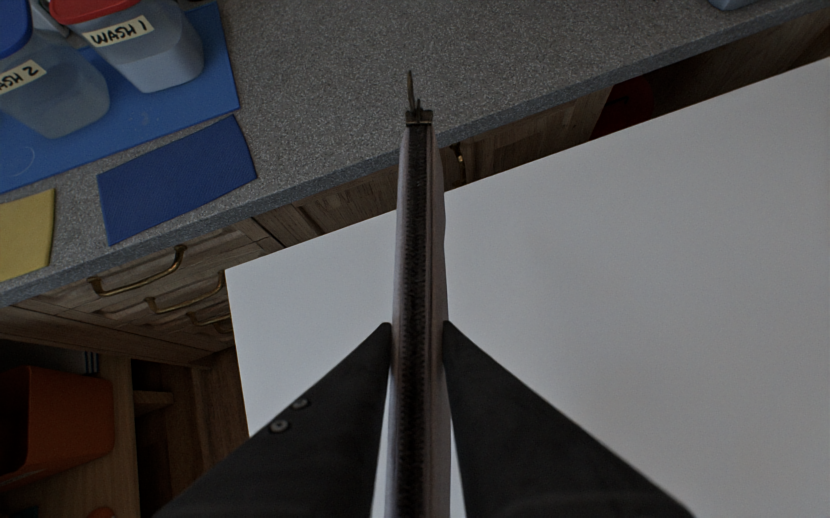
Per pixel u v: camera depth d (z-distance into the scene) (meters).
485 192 0.548
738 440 0.412
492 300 0.493
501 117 0.615
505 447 0.058
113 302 0.786
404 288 0.115
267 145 0.624
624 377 0.445
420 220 0.120
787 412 0.416
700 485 0.402
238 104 0.655
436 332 0.115
